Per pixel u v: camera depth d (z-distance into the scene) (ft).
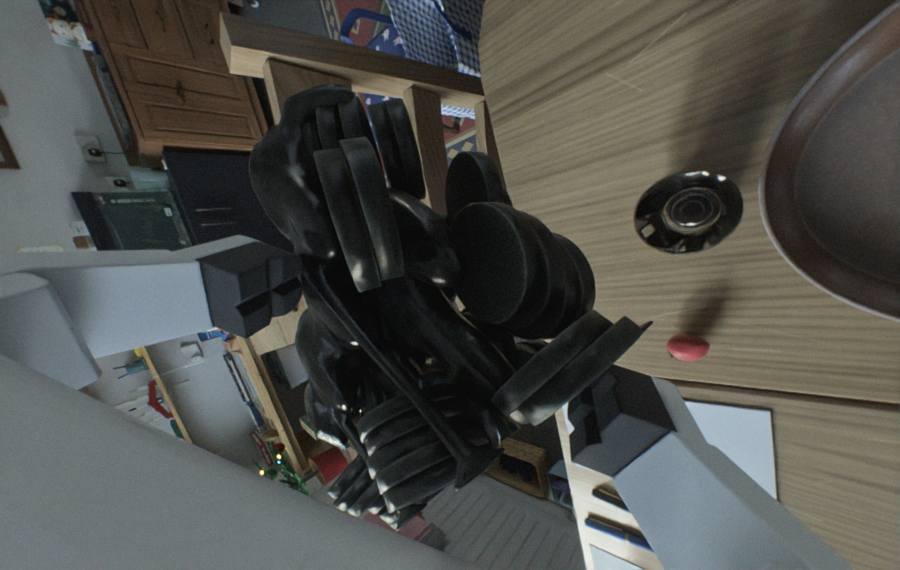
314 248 0.209
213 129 5.466
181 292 0.177
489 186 0.205
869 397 0.551
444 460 0.181
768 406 0.662
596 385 0.192
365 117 0.231
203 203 5.408
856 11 0.433
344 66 0.874
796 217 0.528
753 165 0.563
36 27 4.819
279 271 0.210
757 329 0.635
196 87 5.297
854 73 0.434
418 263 0.180
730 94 0.552
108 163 5.402
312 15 4.840
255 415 6.351
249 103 5.909
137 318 0.169
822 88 0.444
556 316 0.174
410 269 0.191
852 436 0.583
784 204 0.524
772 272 0.592
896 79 0.420
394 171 0.211
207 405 6.288
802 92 0.440
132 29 4.688
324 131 0.200
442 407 0.204
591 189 0.771
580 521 1.165
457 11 2.448
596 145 0.731
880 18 0.375
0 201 4.511
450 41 3.046
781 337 0.613
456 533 3.791
